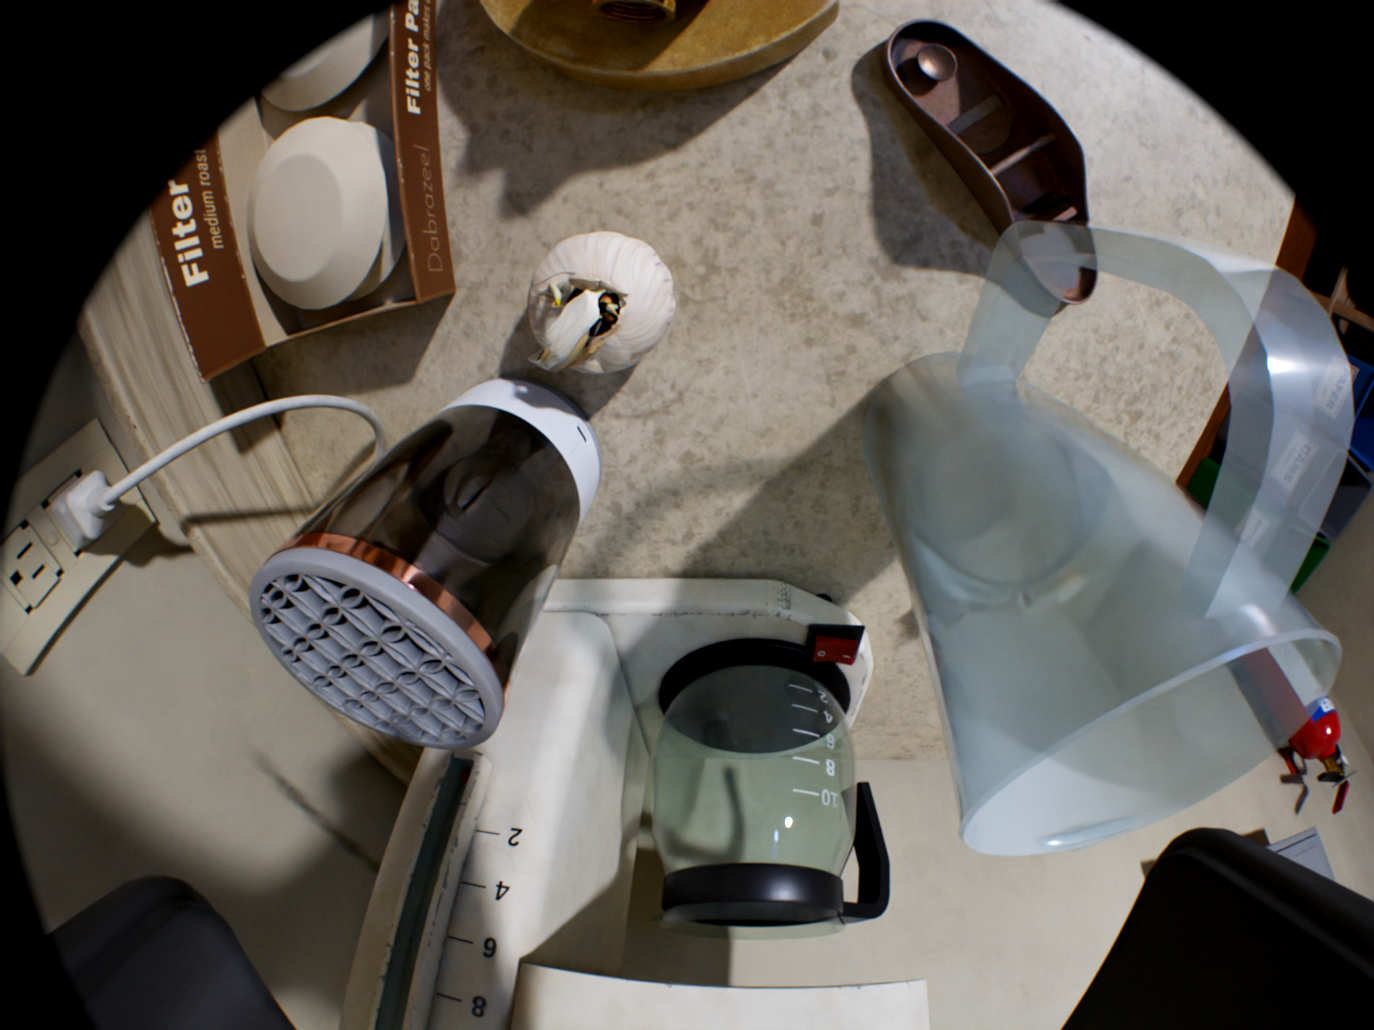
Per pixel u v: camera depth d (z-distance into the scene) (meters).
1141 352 0.143
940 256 0.135
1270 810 0.438
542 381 0.188
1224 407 0.745
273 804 0.228
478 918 0.147
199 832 0.160
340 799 0.301
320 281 0.107
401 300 0.145
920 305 0.154
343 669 0.121
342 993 0.257
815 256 0.143
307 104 0.053
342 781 0.306
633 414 0.203
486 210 0.122
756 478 0.230
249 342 0.114
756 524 0.252
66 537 0.072
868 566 0.271
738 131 0.104
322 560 0.087
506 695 0.139
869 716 0.399
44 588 0.063
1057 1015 0.318
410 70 0.057
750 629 0.270
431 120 0.082
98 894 0.080
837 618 0.277
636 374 0.187
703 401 0.198
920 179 0.111
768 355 0.179
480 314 0.159
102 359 0.059
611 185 0.121
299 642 0.116
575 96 0.089
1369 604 0.495
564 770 0.201
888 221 0.128
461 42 0.059
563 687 0.223
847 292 0.154
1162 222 0.092
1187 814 0.455
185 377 0.109
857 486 0.229
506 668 0.134
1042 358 0.161
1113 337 0.143
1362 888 0.290
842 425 0.203
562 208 0.126
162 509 0.132
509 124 0.094
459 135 0.093
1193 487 0.940
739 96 0.092
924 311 0.156
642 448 0.218
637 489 0.237
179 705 0.155
